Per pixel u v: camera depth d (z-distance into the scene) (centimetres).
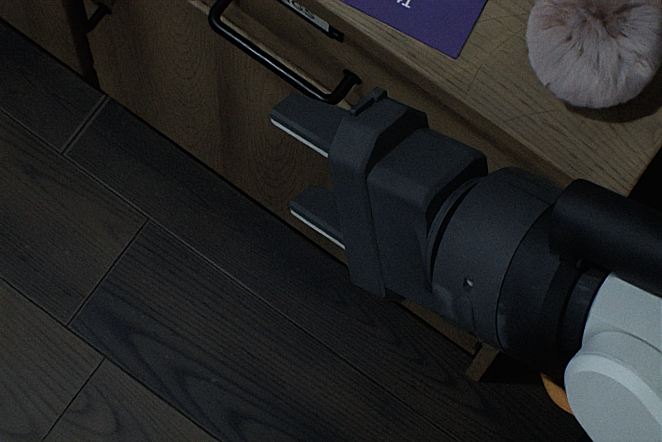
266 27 136.5
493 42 119.3
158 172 199.2
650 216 76.4
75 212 197.6
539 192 82.9
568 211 78.1
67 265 195.9
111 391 192.3
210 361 193.6
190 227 197.6
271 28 135.9
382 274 90.5
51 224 197.1
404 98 129.9
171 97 174.1
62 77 201.8
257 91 153.0
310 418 192.3
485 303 81.9
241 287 196.0
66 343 193.5
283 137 160.2
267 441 191.5
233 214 198.2
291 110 91.4
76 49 183.1
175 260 196.5
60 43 184.9
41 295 194.8
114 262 196.2
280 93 149.1
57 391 192.0
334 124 89.9
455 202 85.0
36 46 202.7
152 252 196.7
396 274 89.6
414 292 89.3
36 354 193.0
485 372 194.4
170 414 191.8
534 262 80.1
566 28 112.2
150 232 197.3
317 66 136.6
